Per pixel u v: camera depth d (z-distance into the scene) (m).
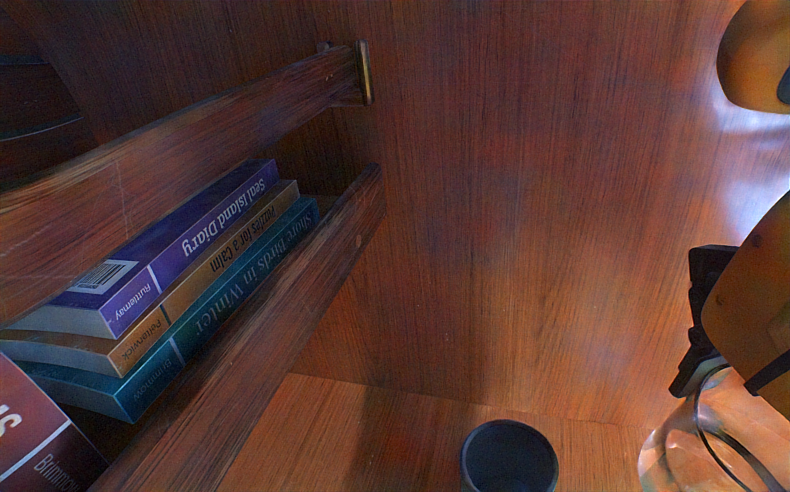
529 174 0.335
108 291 0.191
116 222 0.136
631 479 0.407
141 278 0.204
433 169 0.353
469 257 0.392
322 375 0.551
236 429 0.193
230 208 0.273
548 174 0.331
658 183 0.313
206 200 0.268
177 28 0.343
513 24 0.282
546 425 0.470
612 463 0.424
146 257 0.215
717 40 0.254
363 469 0.443
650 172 0.310
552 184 0.335
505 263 0.386
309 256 0.251
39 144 0.376
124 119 0.408
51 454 0.152
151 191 0.149
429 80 0.316
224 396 0.184
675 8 0.251
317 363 0.540
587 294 0.381
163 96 0.382
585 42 0.276
